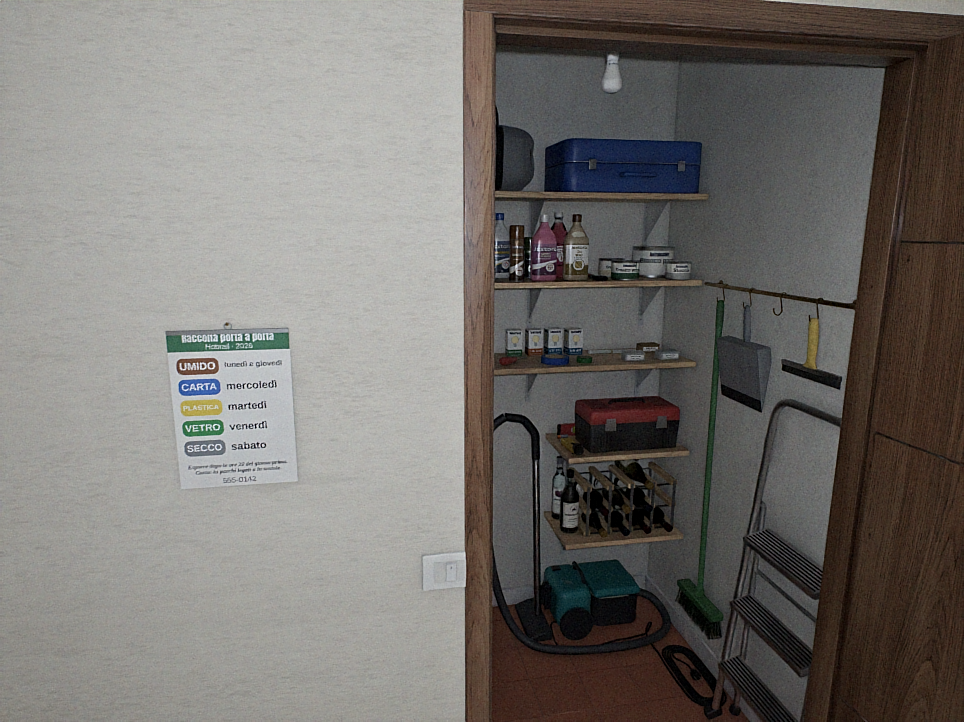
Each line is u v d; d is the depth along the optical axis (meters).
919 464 1.321
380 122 1.125
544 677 2.533
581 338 2.709
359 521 1.271
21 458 1.128
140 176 1.072
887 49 1.322
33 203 1.051
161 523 1.198
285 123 1.097
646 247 2.612
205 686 1.282
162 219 1.092
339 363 1.199
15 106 1.018
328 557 1.275
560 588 2.772
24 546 1.160
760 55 1.322
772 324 2.114
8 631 1.186
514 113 2.571
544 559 3.017
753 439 2.241
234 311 1.145
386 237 1.168
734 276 2.317
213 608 1.252
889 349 1.380
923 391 1.304
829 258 1.847
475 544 1.320
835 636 1.630
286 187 1.118
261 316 1.155
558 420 2.884
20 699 1.217
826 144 1.842
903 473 1.359
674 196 2.424
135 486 1.175
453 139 1.154
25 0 0.992
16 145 1.029
